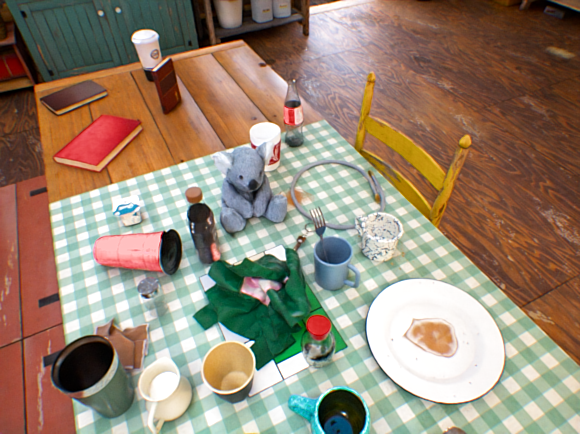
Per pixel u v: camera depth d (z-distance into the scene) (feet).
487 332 2.609
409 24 12.568
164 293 2.923
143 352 2.593
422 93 9.634
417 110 9.116
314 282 2.970
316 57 11.064
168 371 2.294
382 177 3.778
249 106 4.700
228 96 4.866
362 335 2.671
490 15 12.977
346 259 2.918
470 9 13.368
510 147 8.107
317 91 9.776
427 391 2.353
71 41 9.287
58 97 4.772
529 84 9.856
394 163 7.810
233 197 3.309
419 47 11.405
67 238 3.308
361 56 11.062
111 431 2.287
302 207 3.517
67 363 2.128
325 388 2.435
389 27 12.428
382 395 2.401
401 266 3.059
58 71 9.553
